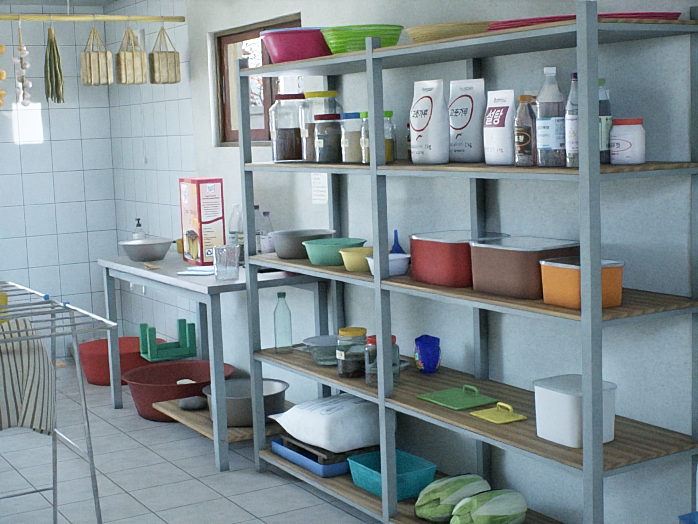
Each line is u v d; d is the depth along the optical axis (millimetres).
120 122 7205
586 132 2845
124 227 7322
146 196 6916
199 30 5993
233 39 5786
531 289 3232
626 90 3334
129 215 7217
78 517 4280
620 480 3509
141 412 5710
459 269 3521
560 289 3087
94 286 7416
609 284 3041
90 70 5867
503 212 3895
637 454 3059
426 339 4233
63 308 3507
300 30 4272
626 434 3257
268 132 5541
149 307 7052
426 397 3764
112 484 4674
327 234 4496
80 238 7343
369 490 4137
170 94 6428
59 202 7253
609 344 3498
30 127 7120
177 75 6111
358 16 4596
